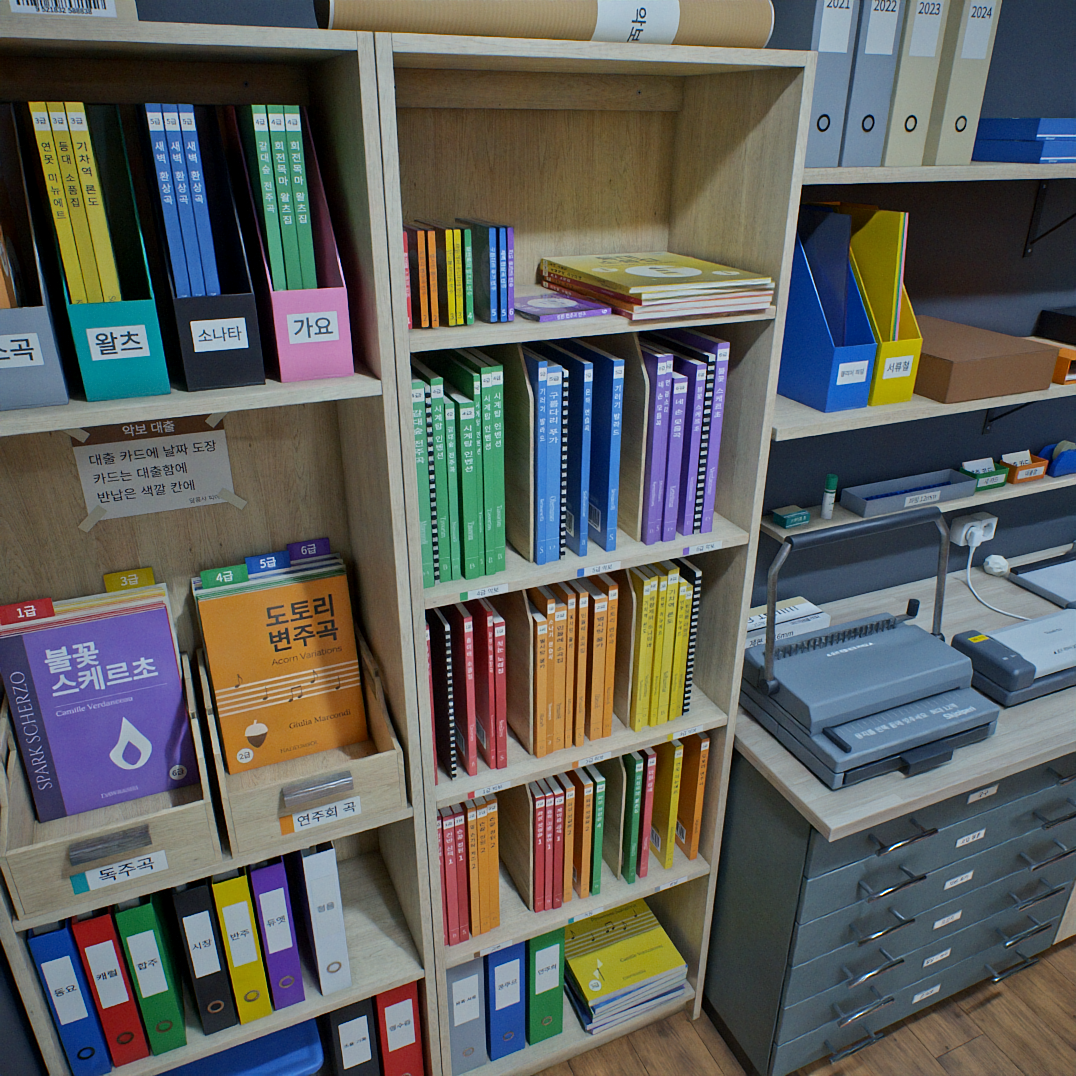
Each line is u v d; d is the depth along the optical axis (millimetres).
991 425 2090
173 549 1396
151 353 1015
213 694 1435
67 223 944
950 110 1356
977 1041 1927
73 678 1313
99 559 1355
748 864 1699
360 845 1789
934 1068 1872
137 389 1024
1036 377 1597
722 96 1332
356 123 1001
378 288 1053
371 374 1128
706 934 1858
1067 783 1682
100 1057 1364
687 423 1377
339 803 1333
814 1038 1765
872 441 1957
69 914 1220
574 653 1466
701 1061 1883
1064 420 2199
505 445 1366
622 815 1670
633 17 1095
